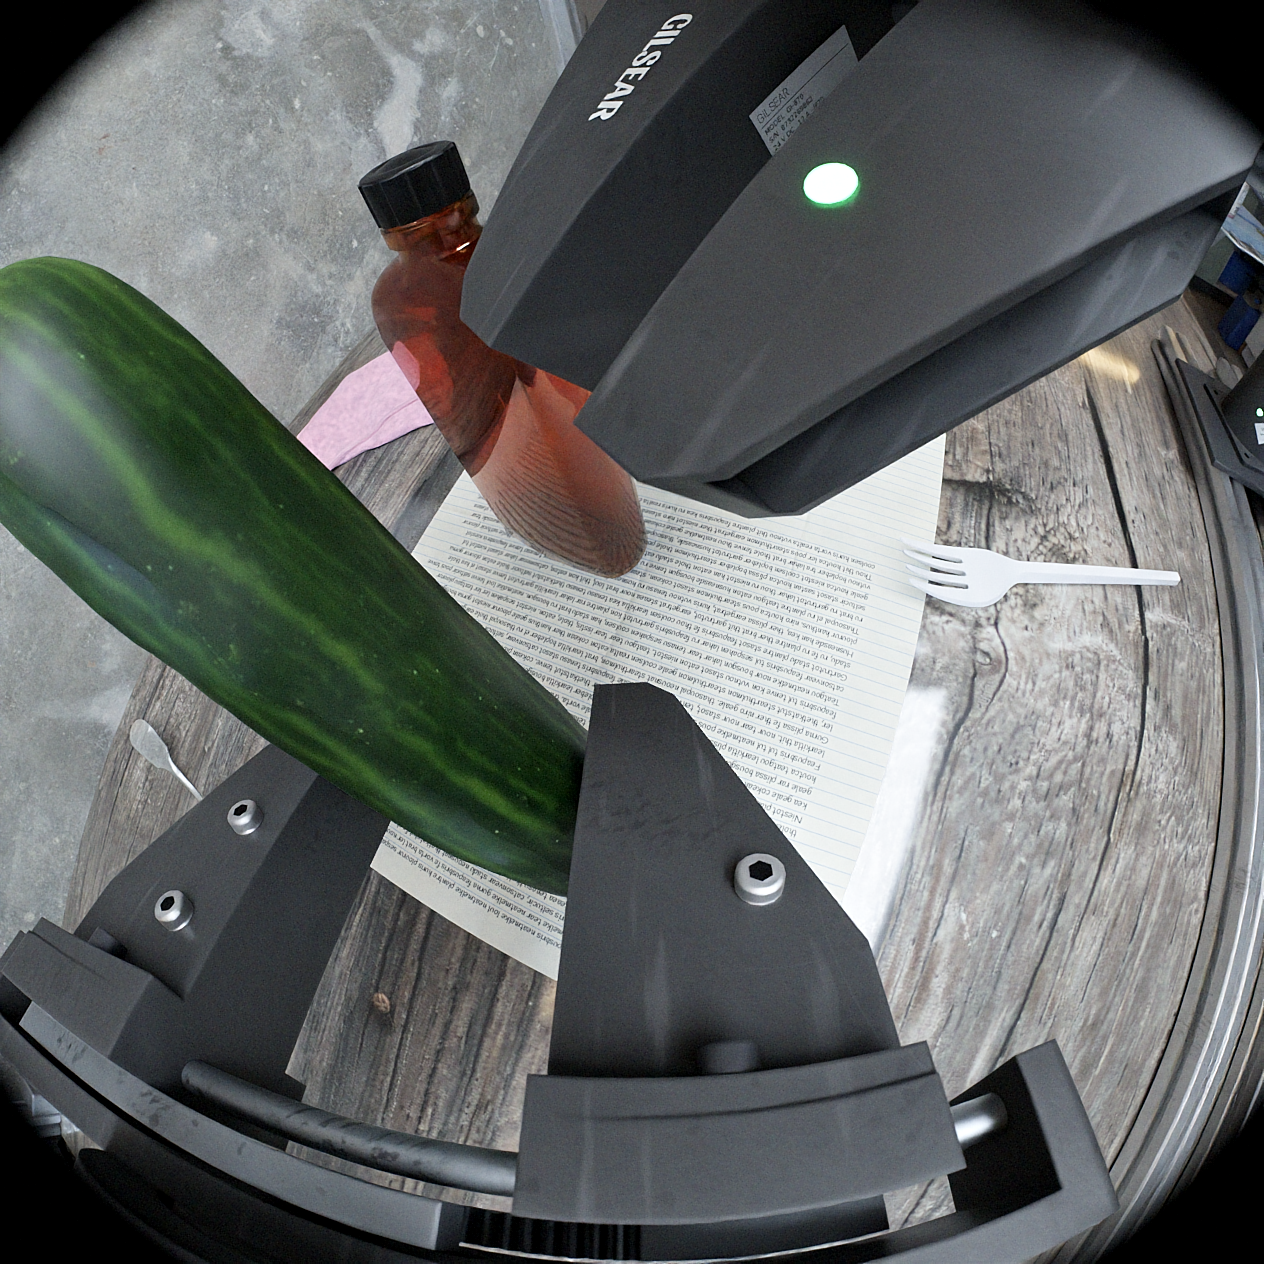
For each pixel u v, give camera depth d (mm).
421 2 260
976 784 208
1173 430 264
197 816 68
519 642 274
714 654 255
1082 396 288
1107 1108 116
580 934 52
